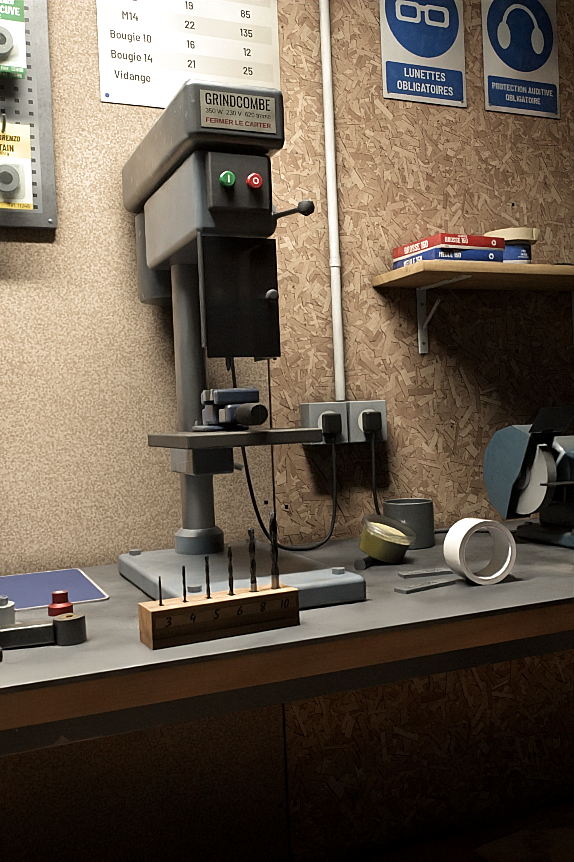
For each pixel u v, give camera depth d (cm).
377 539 140.8
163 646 96.1
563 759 195.2
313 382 170.8
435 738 181.7
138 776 156.5
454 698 183.6
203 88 115.0
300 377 169.7
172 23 159.4
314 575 117.5
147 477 157.4
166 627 96.3
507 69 189.5
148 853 157.2
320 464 171.3
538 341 192.9
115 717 93.0
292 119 169.2
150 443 130.9
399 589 119.8
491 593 117.1
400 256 172.6
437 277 166.9
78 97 152.8
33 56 148.1
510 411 189.8
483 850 163.7
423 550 154.9
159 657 92.7
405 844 178.7
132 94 156.4
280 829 167.6
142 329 157.2
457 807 183.8
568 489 147.7
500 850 161.3
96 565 153.7
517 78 190.6
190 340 140.4
